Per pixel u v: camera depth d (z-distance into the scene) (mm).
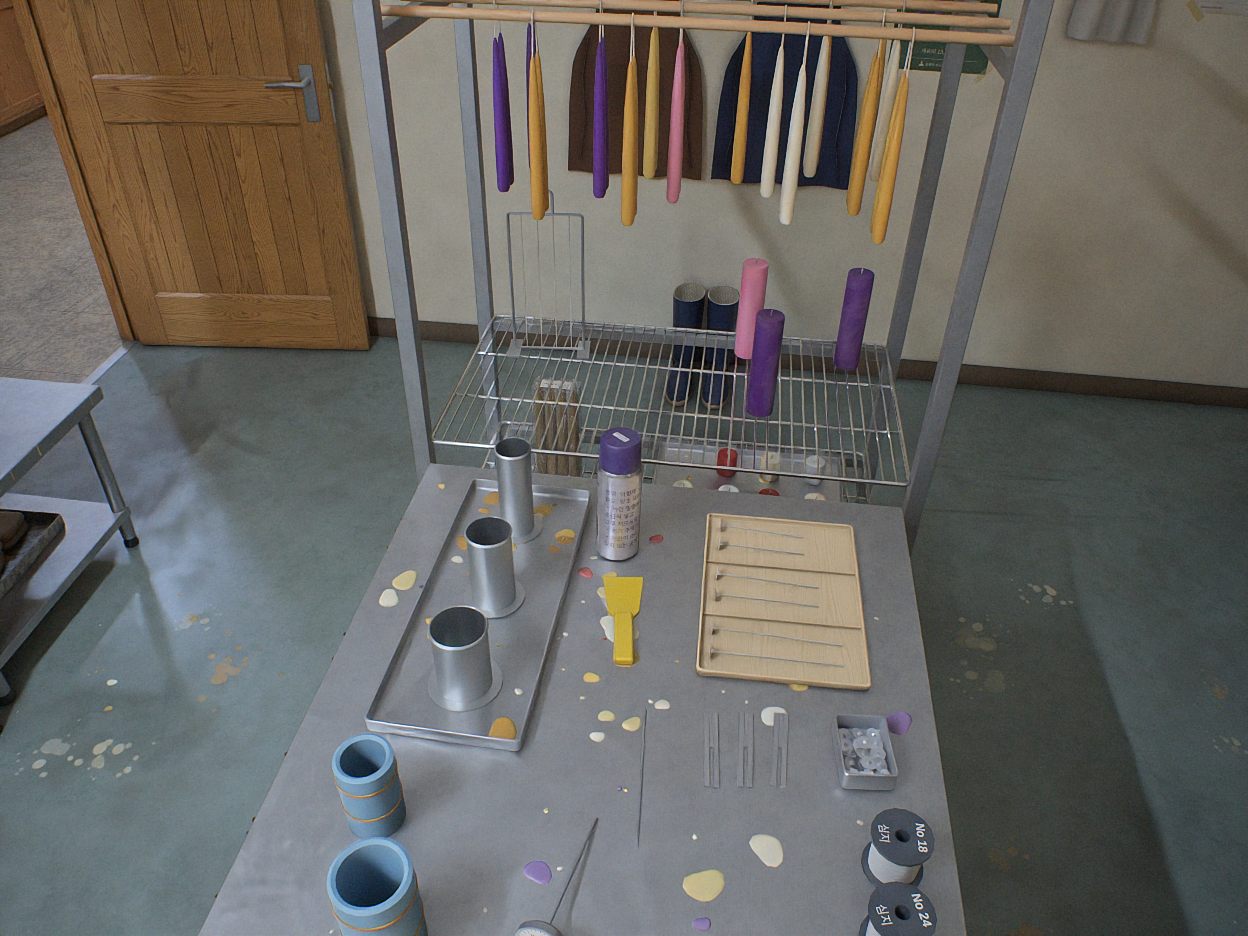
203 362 3550
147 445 3123
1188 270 3145
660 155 3120
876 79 1388
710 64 2967
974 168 3046
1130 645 2476
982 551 2765
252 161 3199
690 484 1967
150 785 2095
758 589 1394
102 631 2461
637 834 1076
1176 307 3227
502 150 1523
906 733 1196
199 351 3615
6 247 4358
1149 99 2850
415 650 1291
